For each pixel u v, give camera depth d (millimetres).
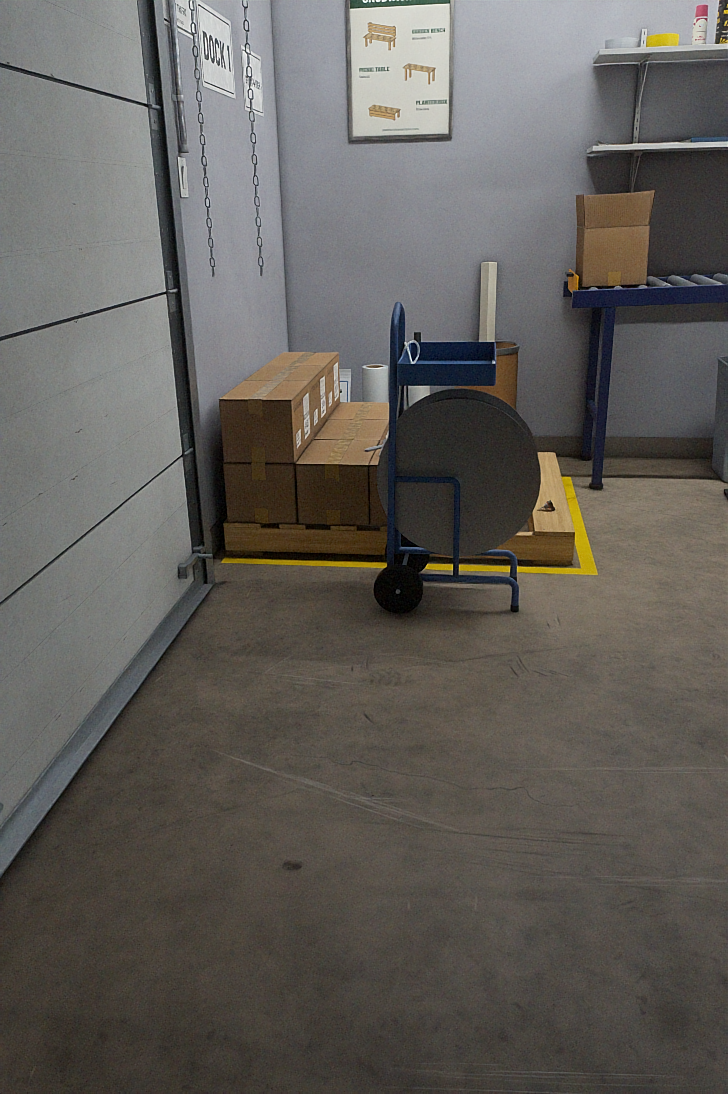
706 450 4161
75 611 1963
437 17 3664
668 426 4150
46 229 1786
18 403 1699
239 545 3136
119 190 2130
